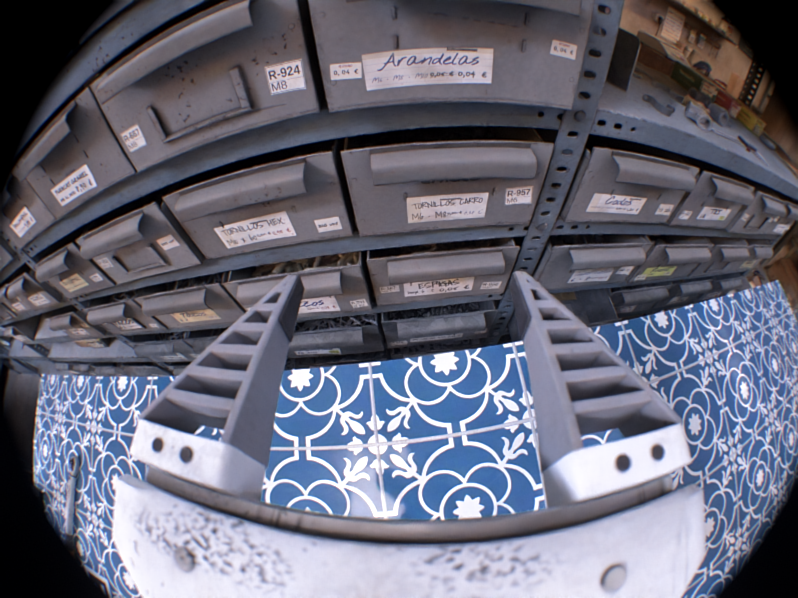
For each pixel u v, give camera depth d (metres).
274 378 0.090
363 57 0.182
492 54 0.184
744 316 0.344
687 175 0.280
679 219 0.376
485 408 0.316
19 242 0.203
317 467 0.288
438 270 0.423
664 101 0.299
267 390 0.085
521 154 0.274
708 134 0.261
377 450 0.298
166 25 0.285
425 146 0.275
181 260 0.359
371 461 0.292
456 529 0.055
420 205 0.344
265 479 0.278
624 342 0.343
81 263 0.300
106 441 0.276
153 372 0.753
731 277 0.660
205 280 0.521
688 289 0.591
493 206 0.354
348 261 0.516
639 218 0.381
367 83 0.203
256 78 0.183
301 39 0.164
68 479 0.222
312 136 0.260
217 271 0.411
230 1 0.116
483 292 0.529
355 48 0.175
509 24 0.160
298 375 0.340
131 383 0.328
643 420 0.070
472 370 0.338
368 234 0.377
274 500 0.267
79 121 0.137
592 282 0.529
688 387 0.301
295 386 0.334
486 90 0.215
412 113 0.253
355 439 0.304
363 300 0.498
